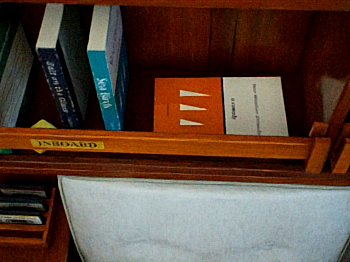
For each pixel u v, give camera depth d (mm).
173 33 727
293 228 945
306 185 881
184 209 909
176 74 785
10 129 604
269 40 730
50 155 713
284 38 725
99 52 570
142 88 772
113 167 689
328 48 593
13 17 676
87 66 749
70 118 698
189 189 884
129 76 784
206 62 776
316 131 589
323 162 652
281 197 880
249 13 688
